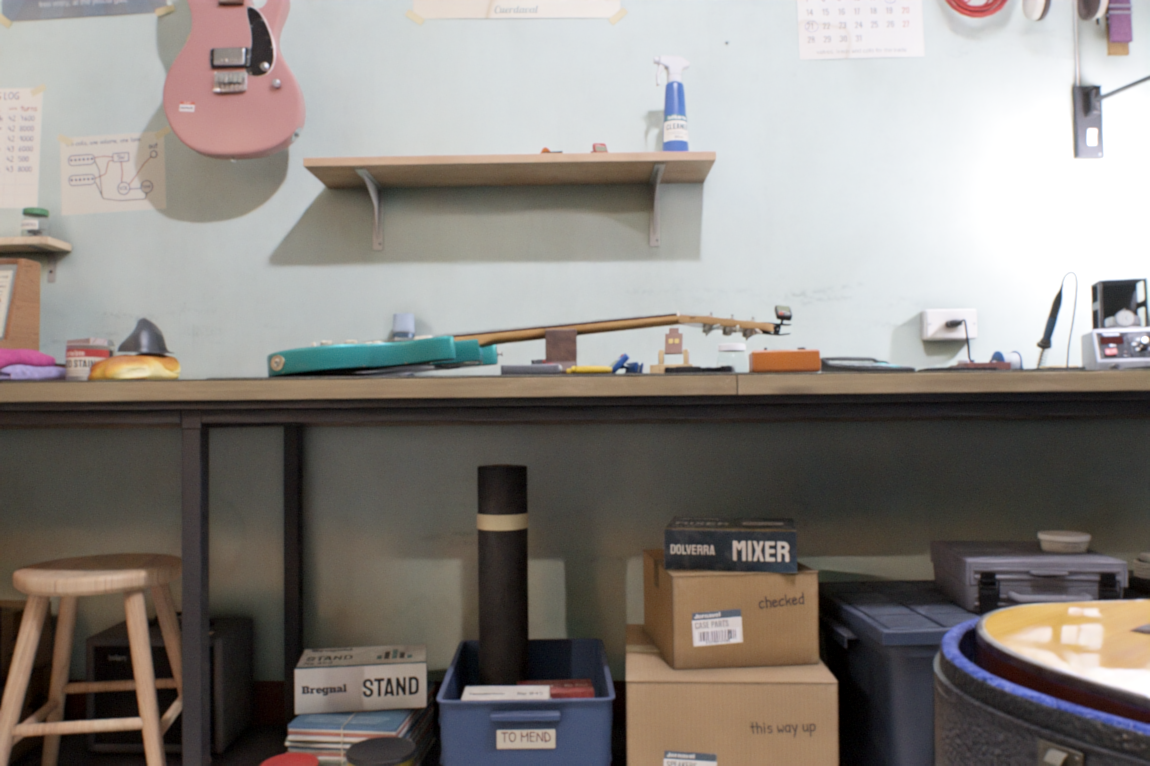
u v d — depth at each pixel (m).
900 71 2.045
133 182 2.068
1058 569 1.490
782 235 2.037
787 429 2.022
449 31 2.068
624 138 2.052
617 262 2.042
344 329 2.048
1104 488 2.004
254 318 2.053
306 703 1.710
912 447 2.015
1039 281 2.023
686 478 2.022
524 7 2.065
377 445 2.037
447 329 2.044
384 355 1.573
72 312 2.061
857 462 2.016
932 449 2.014
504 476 1.747
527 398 1.442
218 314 2.055
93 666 1.823
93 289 2.062
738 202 2.042
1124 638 0.559
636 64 2.057
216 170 2.067
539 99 2.058
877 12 2.050
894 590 1.728
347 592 2.027
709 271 2.037
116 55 2.081
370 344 1.565
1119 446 2.006
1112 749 0.437
